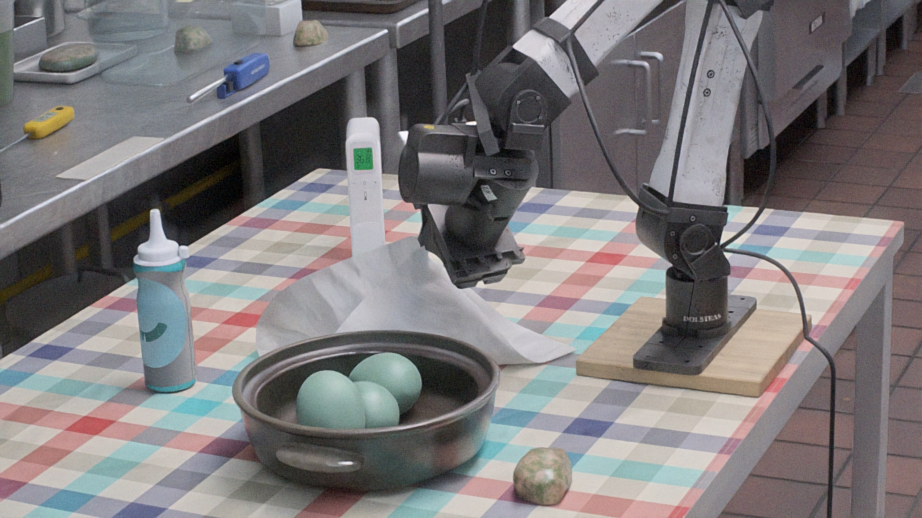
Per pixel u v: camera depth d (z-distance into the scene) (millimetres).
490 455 1890
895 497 3602
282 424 1793
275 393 1939
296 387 1963
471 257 2009
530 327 2188
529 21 3730
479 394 1871
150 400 2046
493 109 1919
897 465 3725
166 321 2033
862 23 6242
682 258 2023
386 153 3292
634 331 2114
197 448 1932
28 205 2390
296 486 1845
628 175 4191
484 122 1923
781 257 2357
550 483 1778
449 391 1961
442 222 2020
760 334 2089
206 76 2930
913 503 3579
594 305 2240
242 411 1834
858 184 5324
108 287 3136
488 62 3851
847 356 4228
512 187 1936
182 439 1953
